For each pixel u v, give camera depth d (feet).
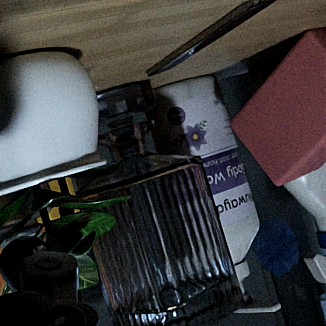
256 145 1.923
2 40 0.846
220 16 1.155
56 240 0.980
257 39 1.626
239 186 2.131
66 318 0.543
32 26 0.822
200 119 2.078
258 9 1.133
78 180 2.073
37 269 0.640
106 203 1.058
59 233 0.995
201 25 1.190
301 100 1.780
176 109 2.054
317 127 1.763
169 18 1.038
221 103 2.156
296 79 1.775
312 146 1.789
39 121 0.921
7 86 0.908
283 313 6.454
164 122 2.061
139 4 0.881
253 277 6.417
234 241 2.093
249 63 2.199
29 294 0.525
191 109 2.068
